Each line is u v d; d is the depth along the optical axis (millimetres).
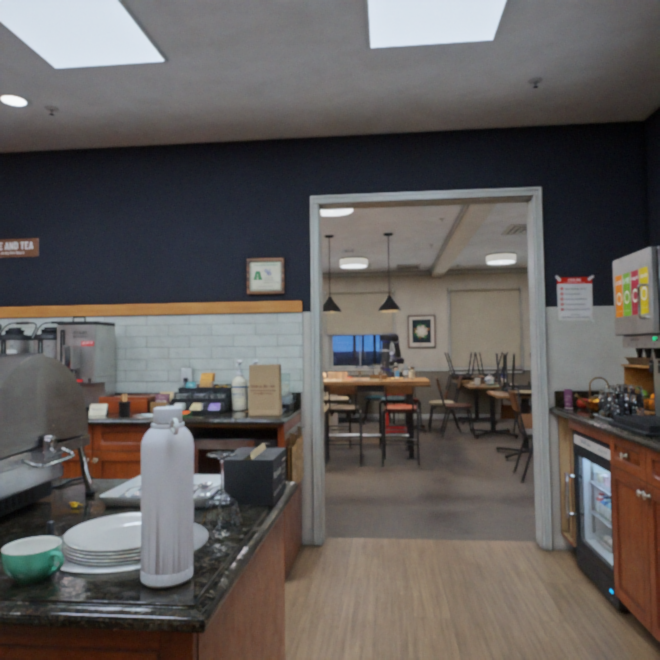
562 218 3662
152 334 3892
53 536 1057
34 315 3970
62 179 4016
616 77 3051
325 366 10531
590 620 2646
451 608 2787
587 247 3638
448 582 3098
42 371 1279
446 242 7528
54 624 834
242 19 2475
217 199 3897
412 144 3780
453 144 3753
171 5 2369
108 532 1150
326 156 3834
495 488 5166
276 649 1453
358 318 10486
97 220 3976
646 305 2415
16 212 4040
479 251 8452
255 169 3879
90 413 3418
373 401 10431
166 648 856
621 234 3621
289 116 3504
